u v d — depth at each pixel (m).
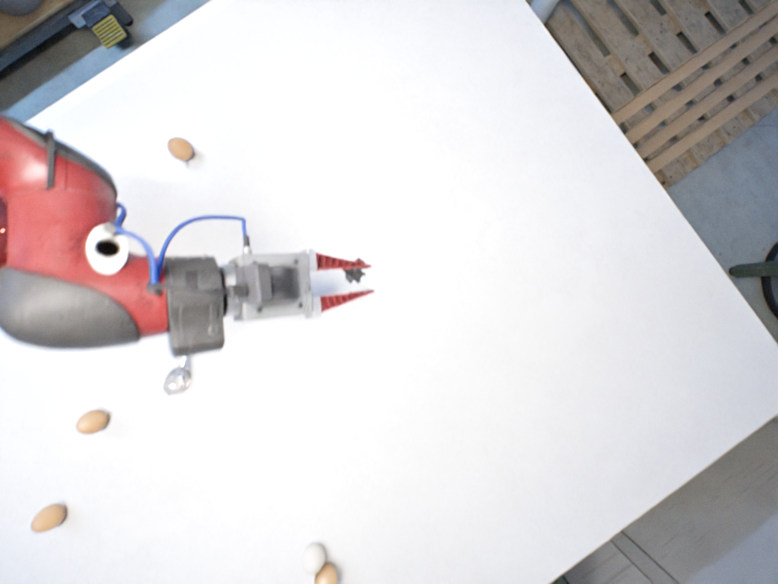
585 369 0.735
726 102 1.415
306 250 0.473
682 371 0.736
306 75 0.759
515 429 0.728
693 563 1.196
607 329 0.739
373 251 0.743
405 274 0.741
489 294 0.740
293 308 0.442
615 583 1.277
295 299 0.429
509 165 0.753
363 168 0.751
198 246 0.741
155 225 0.743
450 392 0.731
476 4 0.769
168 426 0.724
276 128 0.753
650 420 0.731
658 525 1.370
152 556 0.712
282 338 0.734
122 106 0.753
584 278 0.743
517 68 0.763
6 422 0.722
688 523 1.311
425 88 0.759
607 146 0.756
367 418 0.727
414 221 0.746
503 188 0.751
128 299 0.341
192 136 0.752
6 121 0.325
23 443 0.721
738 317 0.742
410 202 0.748
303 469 0.722
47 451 0.720
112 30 1.385
